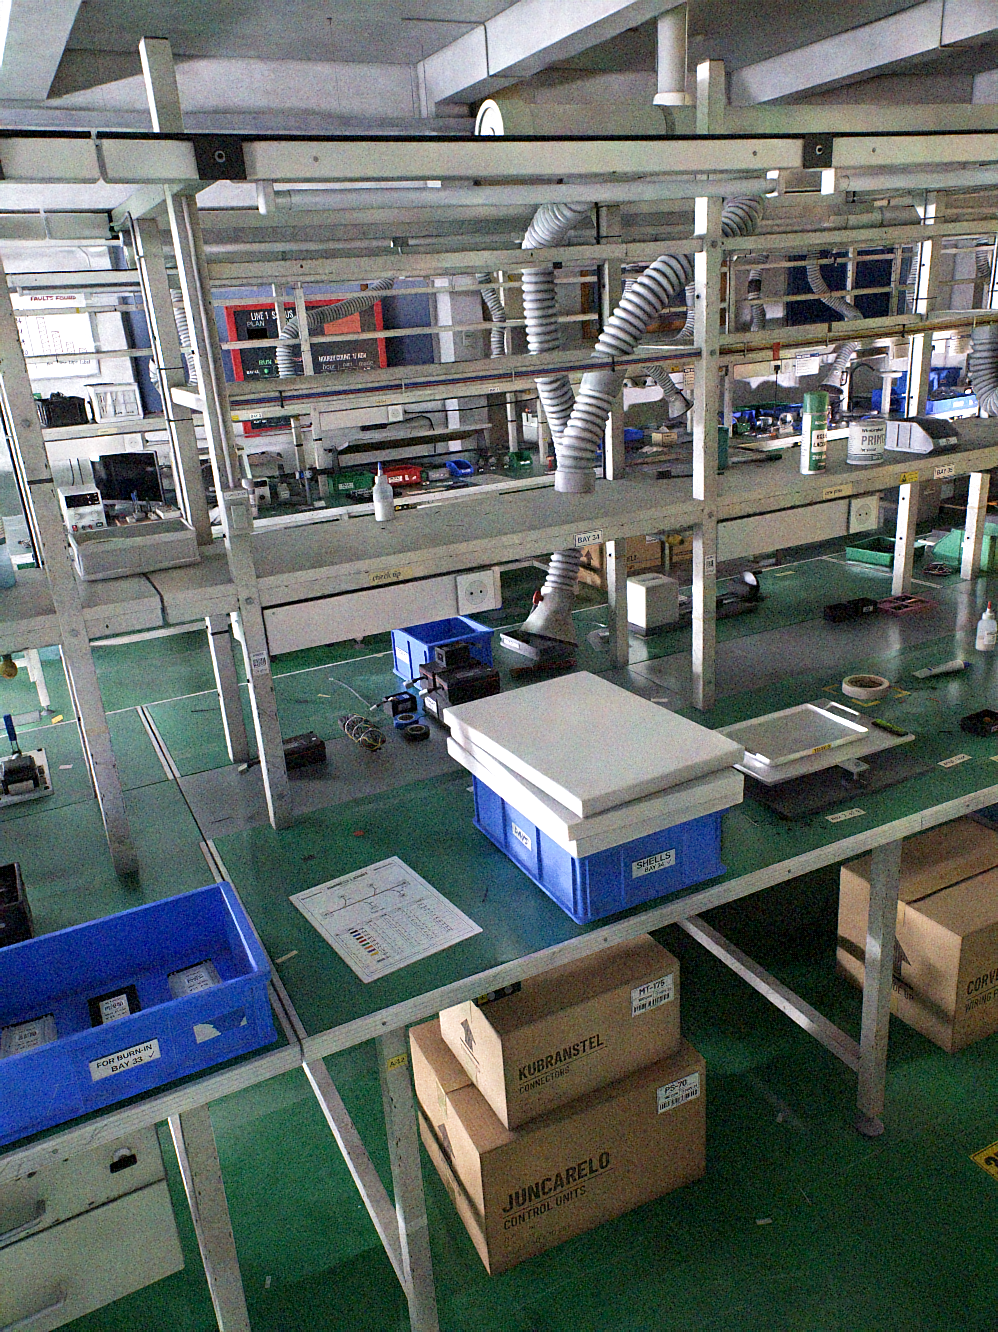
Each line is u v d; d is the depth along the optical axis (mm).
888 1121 2233
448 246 5644
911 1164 2126
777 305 9900
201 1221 1484
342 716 2466
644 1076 1991
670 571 6021
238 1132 2326
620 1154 1999
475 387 5766
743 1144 2197
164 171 1343
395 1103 1583
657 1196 2081
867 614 3003
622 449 2539
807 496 2375
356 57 7445
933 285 2844
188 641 5895
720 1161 2159
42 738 2530
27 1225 1324
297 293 5184
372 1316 1889
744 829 1876
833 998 2615
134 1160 1378
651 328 9315
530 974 1562
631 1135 1996
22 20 5040
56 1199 1368
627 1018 1948
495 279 8381
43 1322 1413
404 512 2338
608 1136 1970
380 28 6727
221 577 1864
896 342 7085
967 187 3000
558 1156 1926
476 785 1913
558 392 2498
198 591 1795
